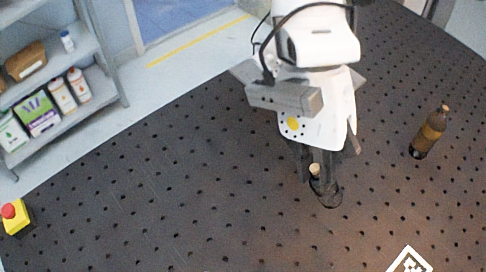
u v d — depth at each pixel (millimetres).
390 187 681
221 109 833
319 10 298
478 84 915
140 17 2508
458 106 844
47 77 1326
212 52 2161
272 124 801
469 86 906
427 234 601
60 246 590
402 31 1091
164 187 691
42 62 1346
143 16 2515
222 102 849
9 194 1453
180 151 751
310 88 309
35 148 1501
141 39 2086
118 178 704
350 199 667
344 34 287
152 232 624
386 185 685
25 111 1387
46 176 1538
